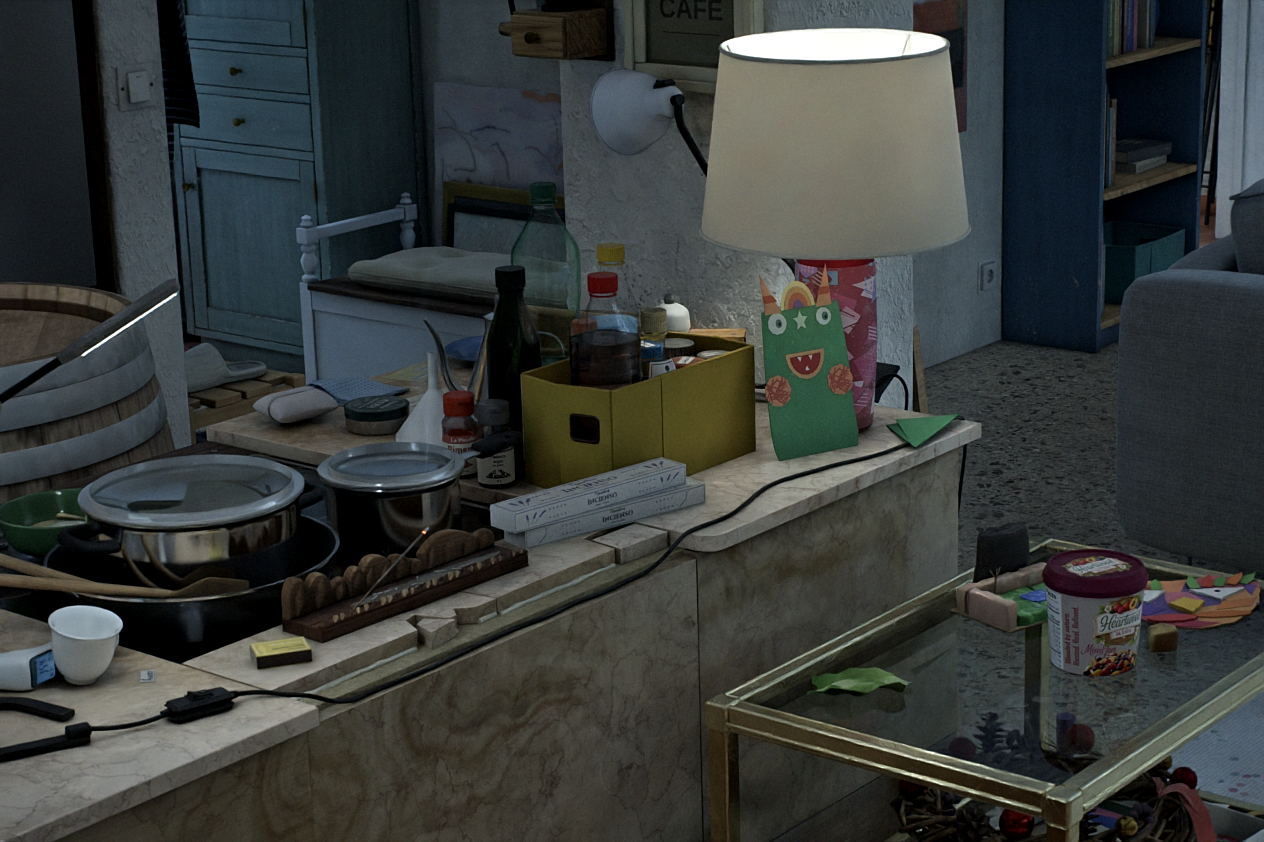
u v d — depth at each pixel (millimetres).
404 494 2783
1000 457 6007
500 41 6682
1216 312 4653
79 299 3655
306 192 6705
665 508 2885
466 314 6167
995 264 7026
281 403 3277
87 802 2151
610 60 3508
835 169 2973
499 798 2606
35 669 2402
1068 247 6925
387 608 2569
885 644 2902
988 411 6405
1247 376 4633
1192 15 7163
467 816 2570
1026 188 6967
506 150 6707
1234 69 8222
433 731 2510
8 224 4412
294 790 2366
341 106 6671
